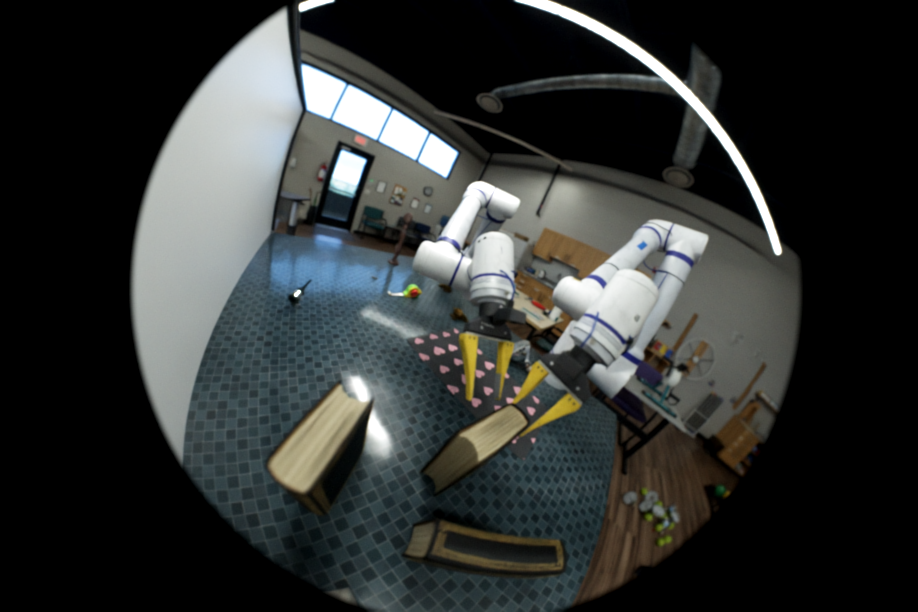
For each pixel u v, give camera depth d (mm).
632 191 3037
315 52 1629
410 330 714
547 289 3828
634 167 2945
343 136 3138
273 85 229
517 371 752
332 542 106
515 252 4291
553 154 4290
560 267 4178
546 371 313
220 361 222
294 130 657
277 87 256
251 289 442
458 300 1227
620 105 2455
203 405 137
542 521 227
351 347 497
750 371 1219
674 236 470
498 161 5571
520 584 103
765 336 1083
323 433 143
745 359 1347
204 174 143
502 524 215
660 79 871
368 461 255
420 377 521
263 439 179
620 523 569
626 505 702
